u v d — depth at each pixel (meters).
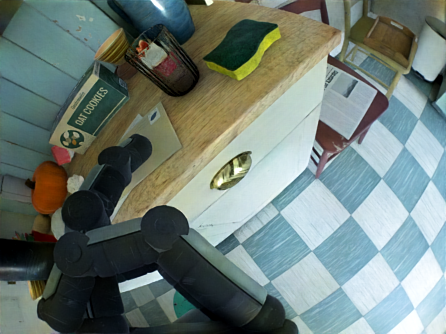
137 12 0.197
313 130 0.472
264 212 1.006
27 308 0.584
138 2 0.180
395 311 0.462
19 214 0.445
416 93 0.650
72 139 0.311
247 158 0.304
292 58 0.187
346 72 0.540
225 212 0.541
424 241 0.502
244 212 0.731
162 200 0.231
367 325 0.526
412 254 0.529
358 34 0.529
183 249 0.053
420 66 0.555
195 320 0.756
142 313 1.182
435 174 0.536
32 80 0.254
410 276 0.492
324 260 0.790
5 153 0.296
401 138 0.702
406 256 0.549
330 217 0.837
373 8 0.674
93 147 0.342
